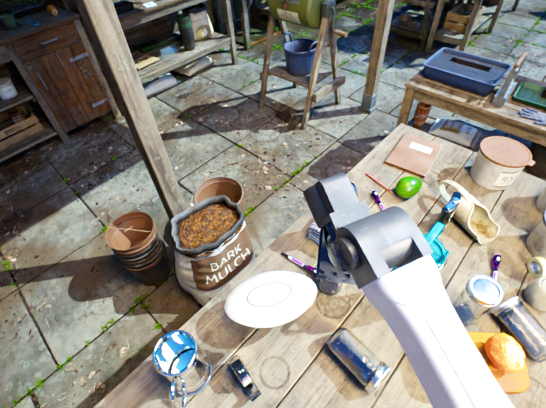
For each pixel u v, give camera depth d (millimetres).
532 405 661
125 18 2522
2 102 2366
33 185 2409
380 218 331
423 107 2160
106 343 1572
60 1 2387
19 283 1830
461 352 275
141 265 1579
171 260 1886
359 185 1134
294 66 2572
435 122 2226
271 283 766
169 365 733
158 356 659
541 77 3077
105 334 1603
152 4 2686
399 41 3802
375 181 1138
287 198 2170
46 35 2254
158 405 704
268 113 2889
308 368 743
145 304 1705
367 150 2466
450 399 266
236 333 806
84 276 1841
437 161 1196
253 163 2434
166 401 709
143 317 1655
